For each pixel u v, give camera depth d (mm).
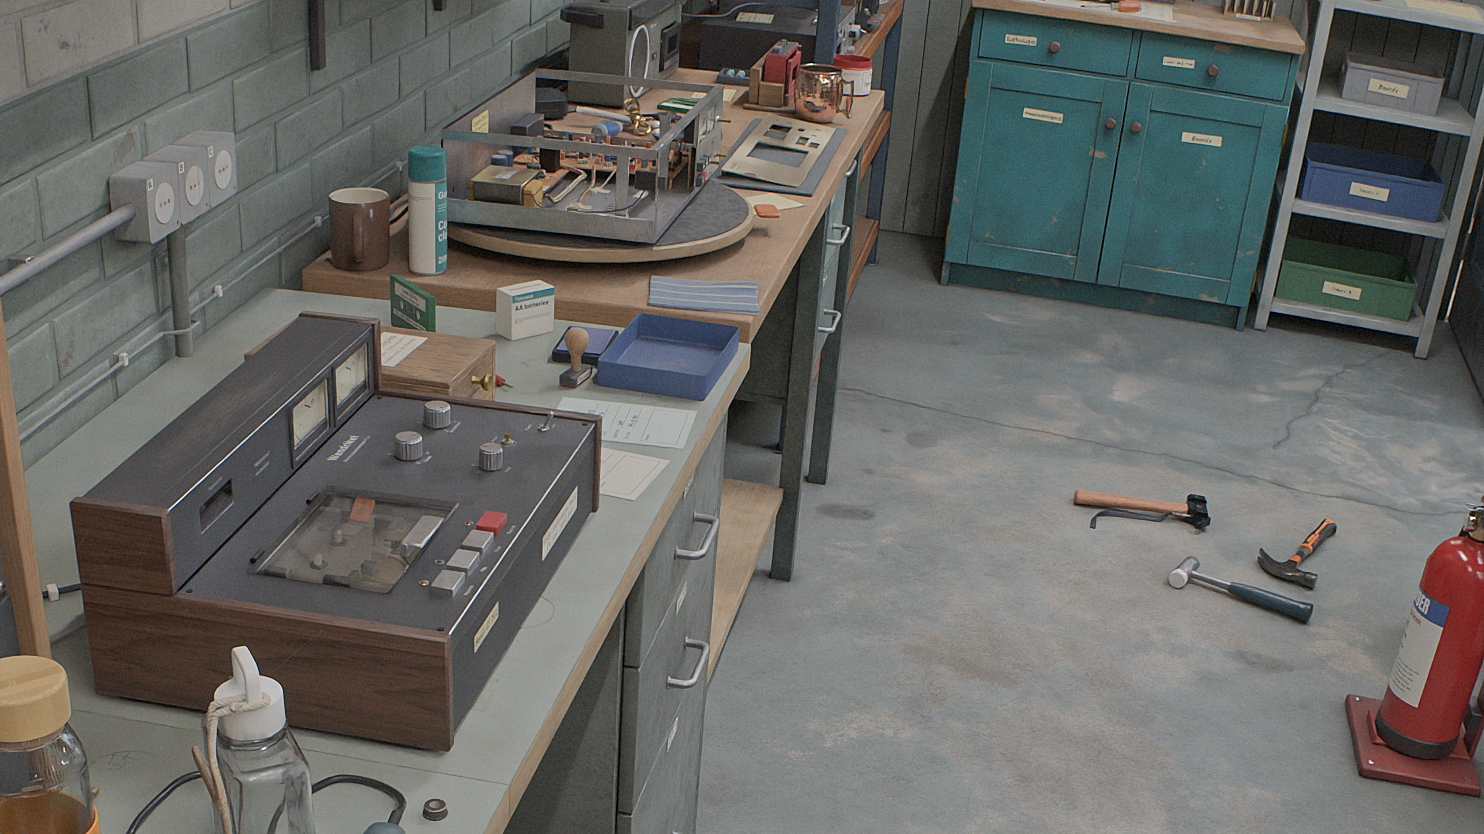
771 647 3164
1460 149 4866
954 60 5071
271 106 2054
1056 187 4738
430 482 1442
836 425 4046
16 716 875
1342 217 4653
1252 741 3005
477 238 2224
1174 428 4192
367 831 1160
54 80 1577
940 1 4976
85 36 1607
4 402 1071
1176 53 4463
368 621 1236
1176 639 3292
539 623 1458
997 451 3984
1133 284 4841
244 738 1049
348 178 2344
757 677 3074
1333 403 4442
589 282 2200
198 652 1273
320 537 1384
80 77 1619
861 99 3225
